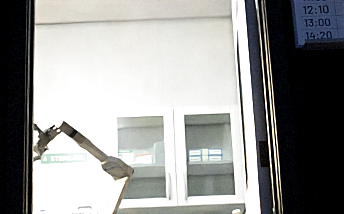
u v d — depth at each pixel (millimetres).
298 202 2910
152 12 5859
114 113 5406
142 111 5411
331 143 2992
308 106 3036
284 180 2935
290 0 3165
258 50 3248
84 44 5905
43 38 5919
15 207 2901
